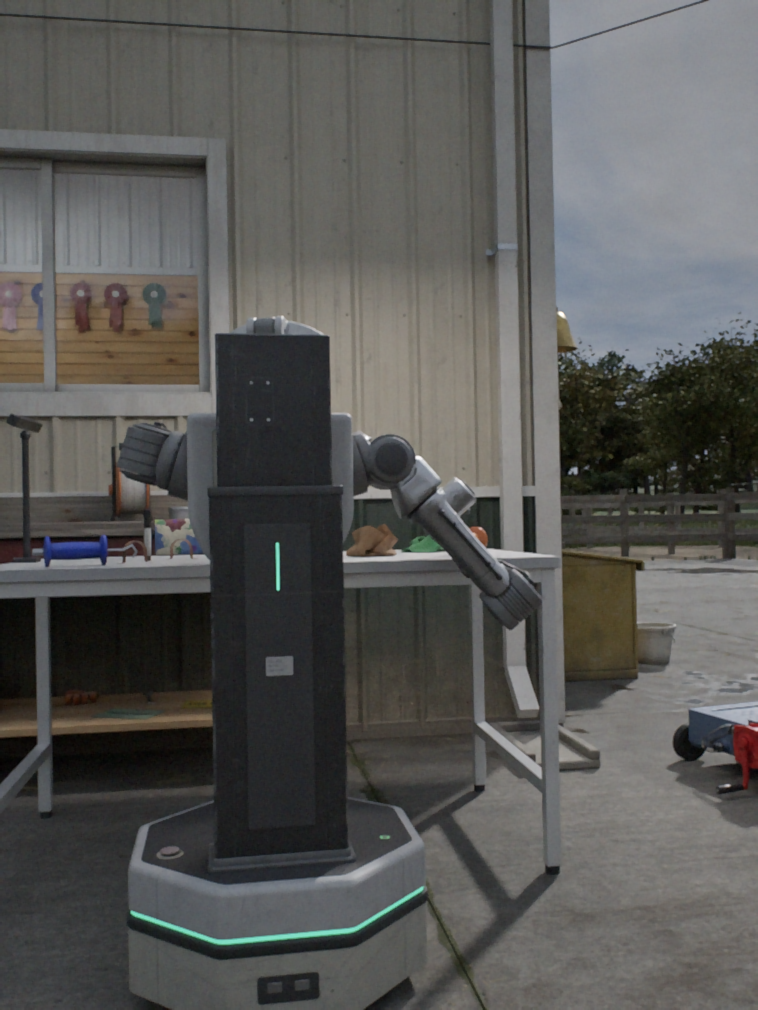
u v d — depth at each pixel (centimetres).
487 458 377.0
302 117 367.9
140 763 334.5
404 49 373.8
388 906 162.5
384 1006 163.8
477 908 204.3
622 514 1771.1
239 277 361.3
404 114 373.9
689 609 843.4
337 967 153.8
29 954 186.4
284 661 161.9
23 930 197.5
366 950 156.8
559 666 377.8
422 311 374.0
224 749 160.2
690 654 571.2
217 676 160.2
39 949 188.5
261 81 365.7
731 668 516.3
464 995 167.0
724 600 926.4
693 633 672.4
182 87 361.1
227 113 363.5
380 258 371.7
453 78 377.4
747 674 496.0
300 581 162.6
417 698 370.3
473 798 284.9
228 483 162.6
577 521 1754.4
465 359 376.1
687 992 166.6
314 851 162.4
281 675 161.8
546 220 380.0
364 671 366.2
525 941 187.9
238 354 163.2
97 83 356.2
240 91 364.0
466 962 179.5
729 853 234.5
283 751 161.7
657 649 534.7
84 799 291.7
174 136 358.4
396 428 371.3
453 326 375.7
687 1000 163.8
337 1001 153.8
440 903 207.3
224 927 151.0
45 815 273.2
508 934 191.2
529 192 379.1
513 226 369.1
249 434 163.3
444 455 374.4
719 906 202.9
